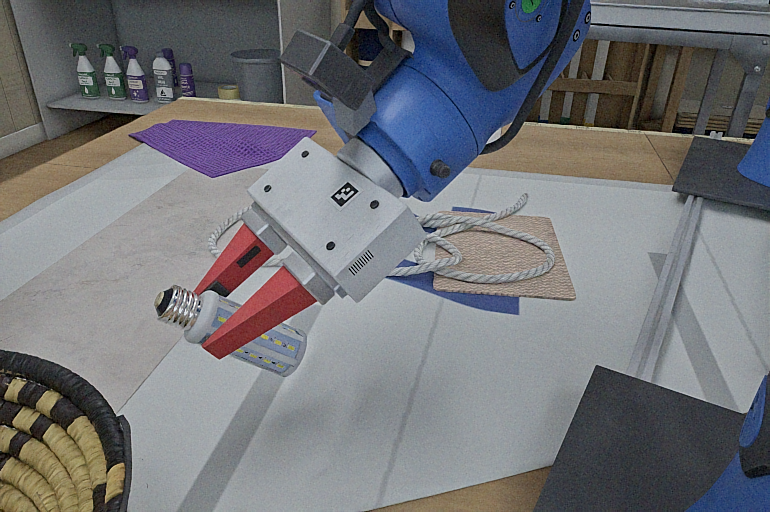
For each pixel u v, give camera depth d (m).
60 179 0.887
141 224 0.754
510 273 0.639
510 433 0.451
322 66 0.332
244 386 0.492
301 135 1.091
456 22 0.319
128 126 1.128
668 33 1.660
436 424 0.458
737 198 0.803
